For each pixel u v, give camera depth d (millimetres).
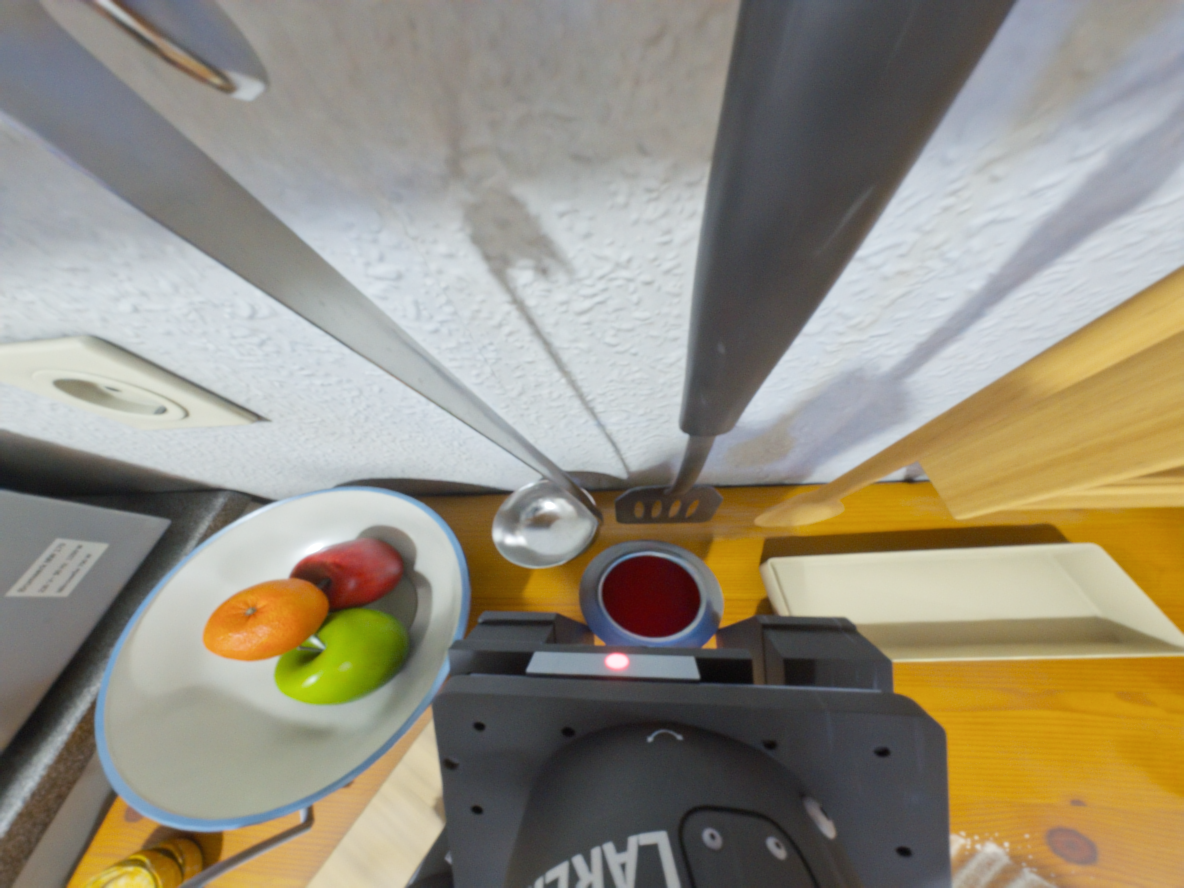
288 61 76
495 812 80
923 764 66
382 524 322
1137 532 278
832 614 269
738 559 301
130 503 370
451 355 166
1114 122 84
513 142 89
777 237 50
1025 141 88
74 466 310
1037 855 193
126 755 210
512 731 78
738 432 240
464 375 181
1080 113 83
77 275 126
